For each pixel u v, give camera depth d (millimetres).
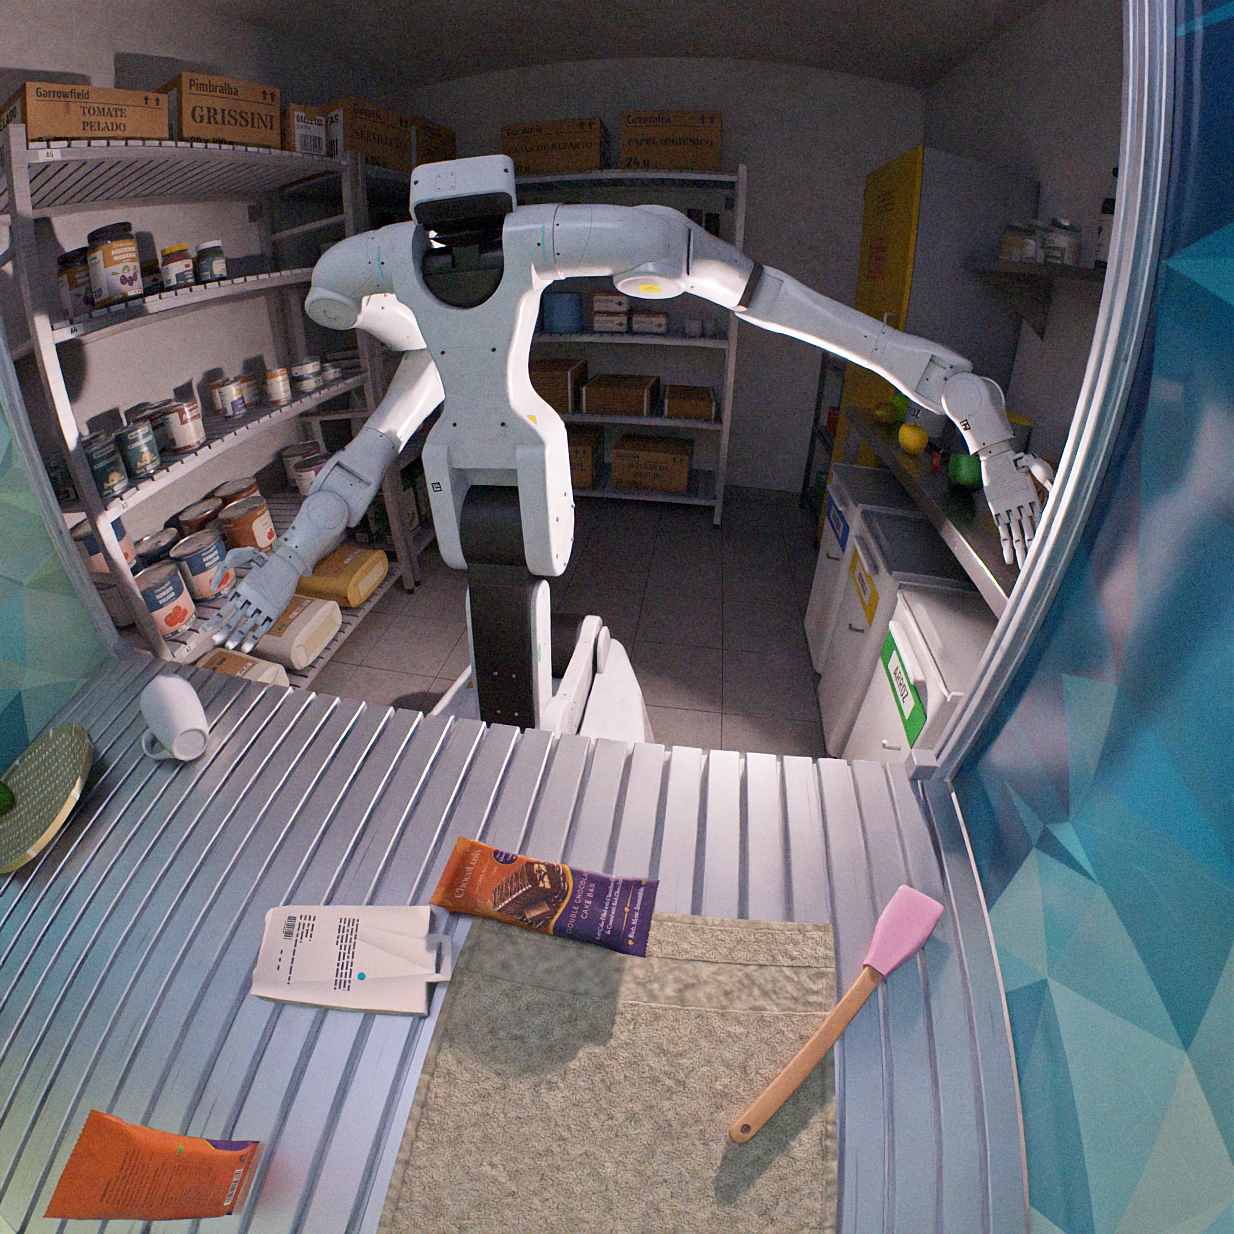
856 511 1371
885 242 1427
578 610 2161
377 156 1403
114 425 1038
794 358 2556
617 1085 311
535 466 725
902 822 505
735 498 3103
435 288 581
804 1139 264
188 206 1019
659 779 566
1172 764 223
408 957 377
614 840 517
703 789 568
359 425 1937
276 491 1810
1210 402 188
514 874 440
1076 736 335
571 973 389
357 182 1299
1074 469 323
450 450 740
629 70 1745
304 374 1420
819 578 1750
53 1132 155
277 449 1789
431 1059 318
